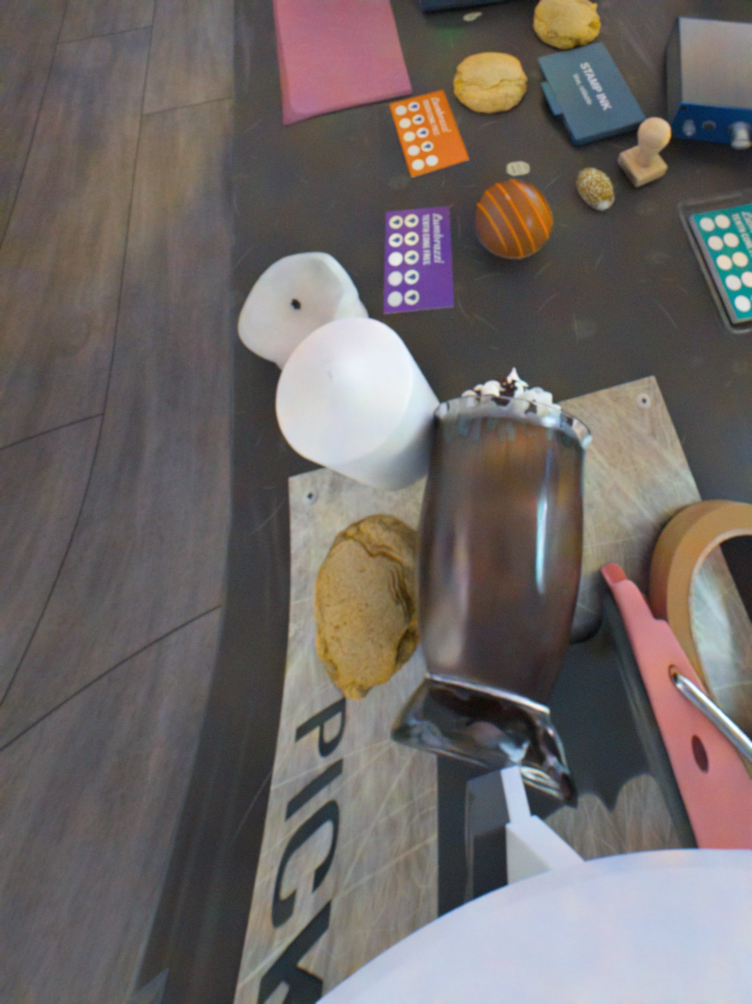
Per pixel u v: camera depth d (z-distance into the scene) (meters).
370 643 0.316
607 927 0.129
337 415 0.276
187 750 1.004
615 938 0.128
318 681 0.329
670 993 0.124
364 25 0.613
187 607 1.073
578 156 0.518
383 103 0.556
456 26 0.614
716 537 0.307
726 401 0.403
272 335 0.363
